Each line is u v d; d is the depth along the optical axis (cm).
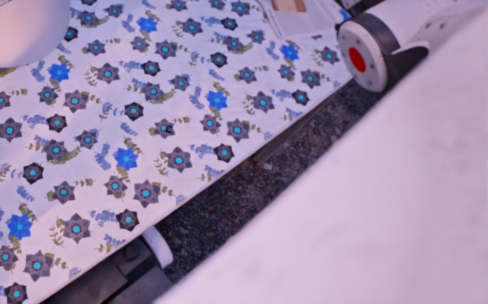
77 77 82.0
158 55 84.3
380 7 34.3
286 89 81.9
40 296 66.3
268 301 5.9
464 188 5.7
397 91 8.8
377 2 36.1
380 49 32.8
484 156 6.0
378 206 6.3
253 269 6.7
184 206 148.4
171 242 143.4
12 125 77.9
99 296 118.0
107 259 122.1
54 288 66.8
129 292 120.6
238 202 149.1
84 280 119.7
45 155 75.6
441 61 8.9
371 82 36.2
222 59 84.3
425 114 7.6
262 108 80.0
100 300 117.6
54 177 74.1
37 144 76.4
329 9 90.8
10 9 66.1
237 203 148.9
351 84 169.9
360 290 5.3
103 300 117.6
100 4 89.4
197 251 142.2
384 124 8.0
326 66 84.4
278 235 7.0
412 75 9.1
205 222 146.2
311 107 80.4
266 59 84.6
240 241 7.4
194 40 86.0
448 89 7.9
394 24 32.6
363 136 8.1
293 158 156.0
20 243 69.5
